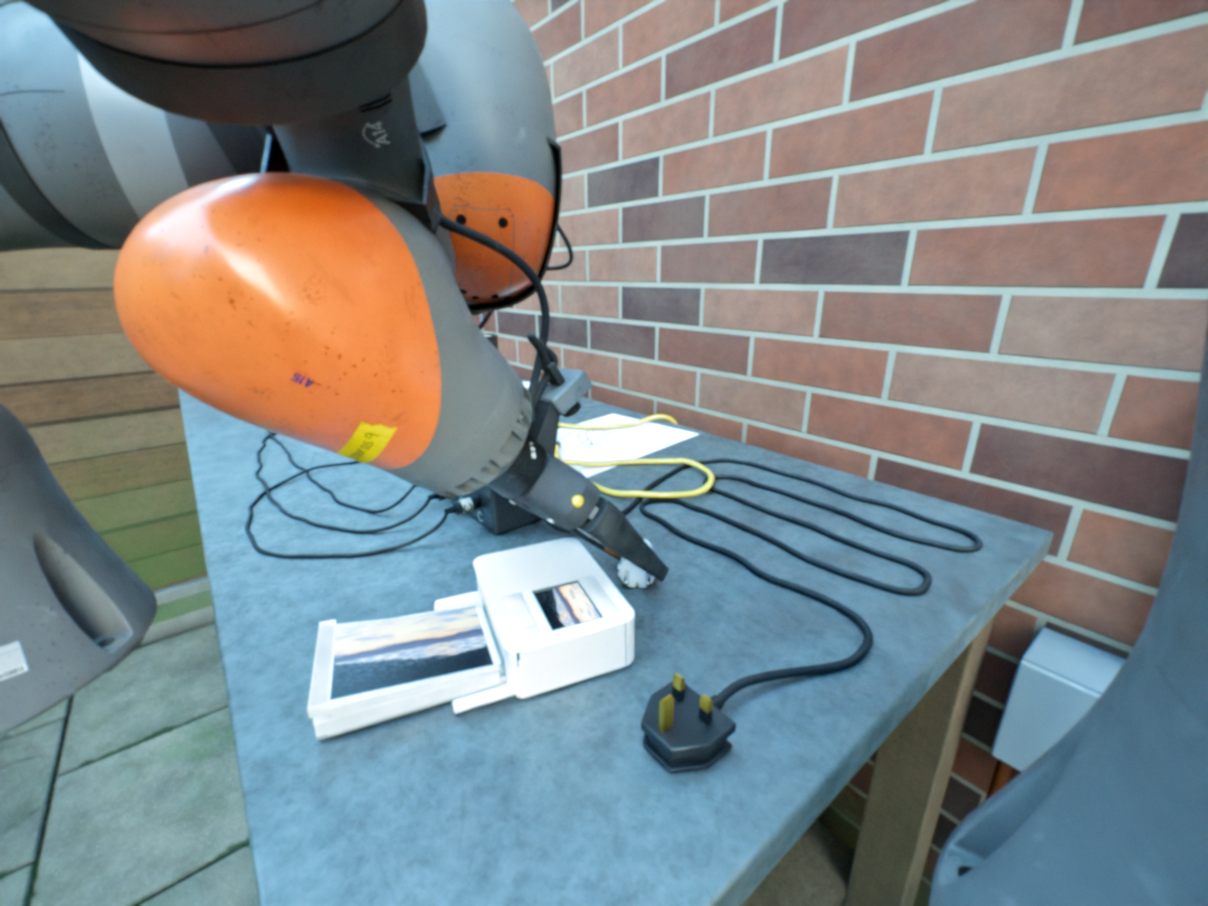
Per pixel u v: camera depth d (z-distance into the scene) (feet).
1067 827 0.603
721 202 2.832
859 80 2.188
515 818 0.929
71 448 4.651
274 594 1.589
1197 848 0.468
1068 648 1.972
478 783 0.994
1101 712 0.631
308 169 0.956
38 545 1.217
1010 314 1.962
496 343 3.511
